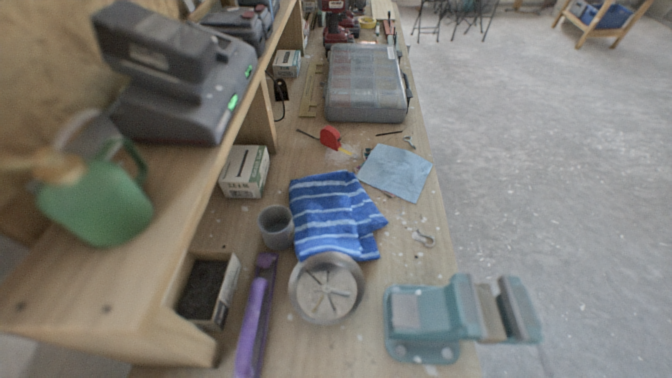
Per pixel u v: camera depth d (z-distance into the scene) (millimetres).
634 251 1601
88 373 474
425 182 776
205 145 439
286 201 731
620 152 2126
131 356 417
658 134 2259
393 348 503
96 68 406
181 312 528
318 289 571
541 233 1670
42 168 274
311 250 570
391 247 648
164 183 398
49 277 310
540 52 3187
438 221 694
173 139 432
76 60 378
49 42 346
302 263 585
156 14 385
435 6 4055
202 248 643
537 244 1622
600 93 2643
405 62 1218
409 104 1014
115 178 304
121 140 343
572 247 1612
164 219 359
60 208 278
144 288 302
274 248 635
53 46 350
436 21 3764
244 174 702
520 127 2317
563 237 1653
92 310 288
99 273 313
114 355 415
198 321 484
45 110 343
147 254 328
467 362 502
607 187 1903
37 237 355
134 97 390
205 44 386
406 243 655
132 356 416
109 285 304
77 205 280
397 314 483
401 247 648
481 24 3444
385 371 492
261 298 520
